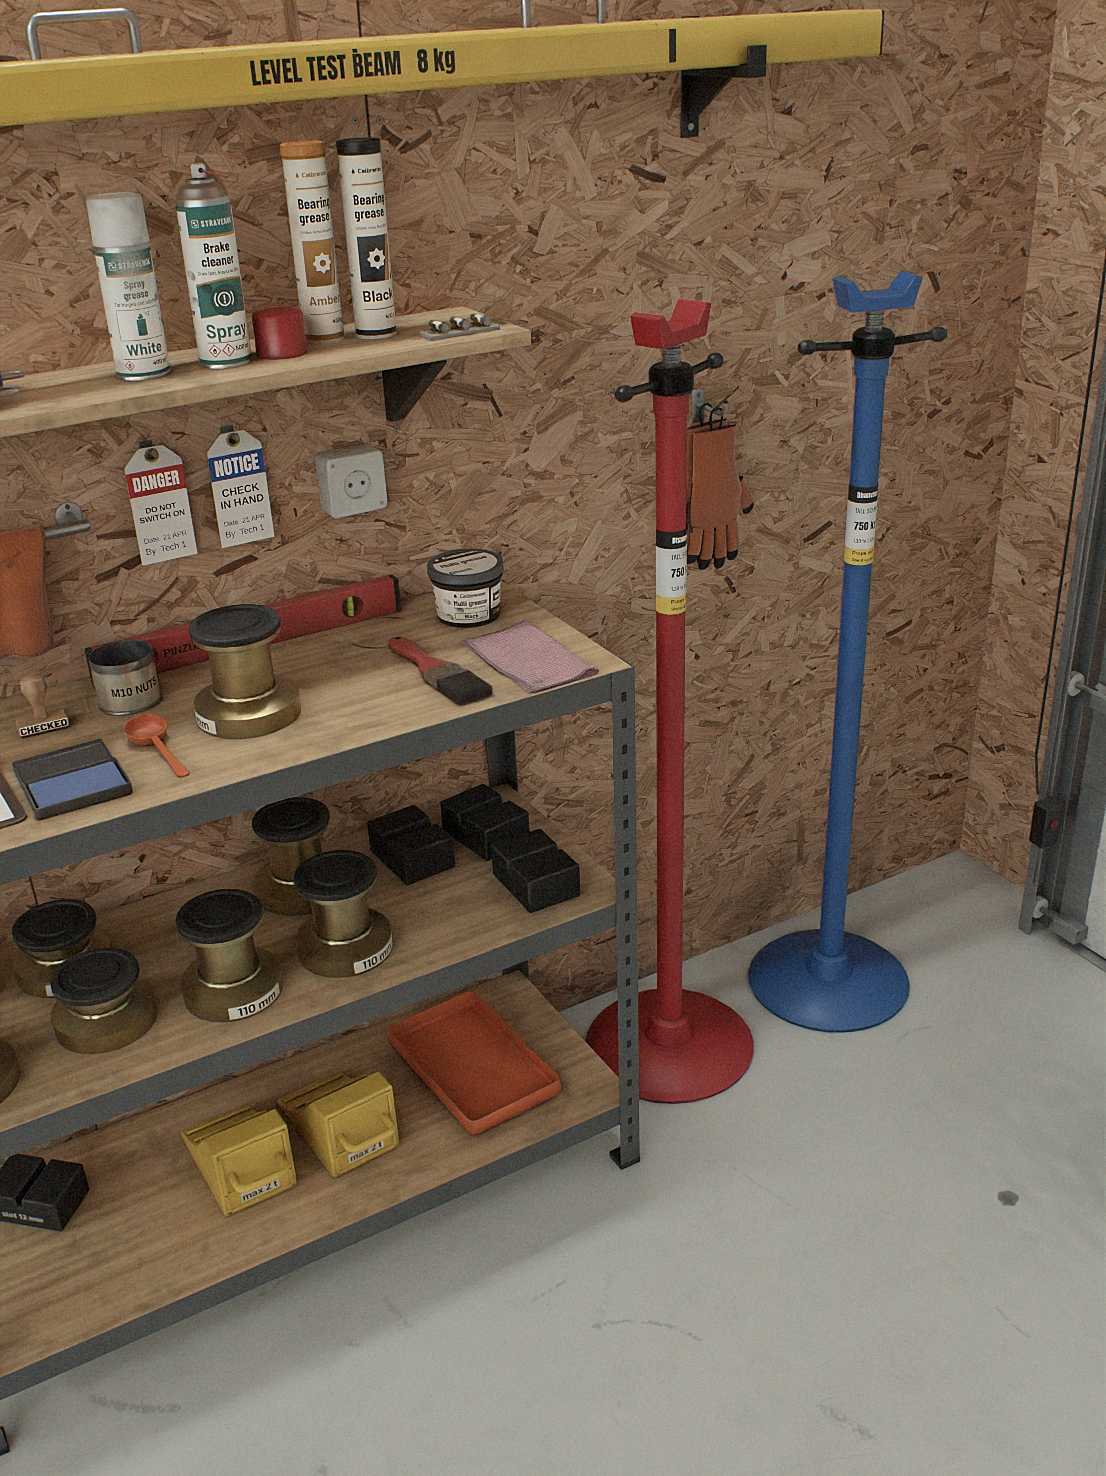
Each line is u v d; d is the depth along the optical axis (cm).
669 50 180.5
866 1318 200.4
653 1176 226.1
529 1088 223.9
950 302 240.9
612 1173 227.0
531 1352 197.7
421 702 179.0
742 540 239.0
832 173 217.9
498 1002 244.5
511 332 179.6
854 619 229.3
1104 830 260.1
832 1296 204.0
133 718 173.0
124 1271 195.5
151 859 206.7
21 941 186.2
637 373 214.9
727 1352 196.4
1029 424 256.4
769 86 206.1
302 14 169.7
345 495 193.8
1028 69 228.9
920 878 296.7
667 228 207.2
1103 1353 193.4
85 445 177.7
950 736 288.5
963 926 281.4
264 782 164.8
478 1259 212.7
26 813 158.4
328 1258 213.9
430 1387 193.3
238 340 168.1
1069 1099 237.4
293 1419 189.6
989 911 285.4
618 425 217.0
